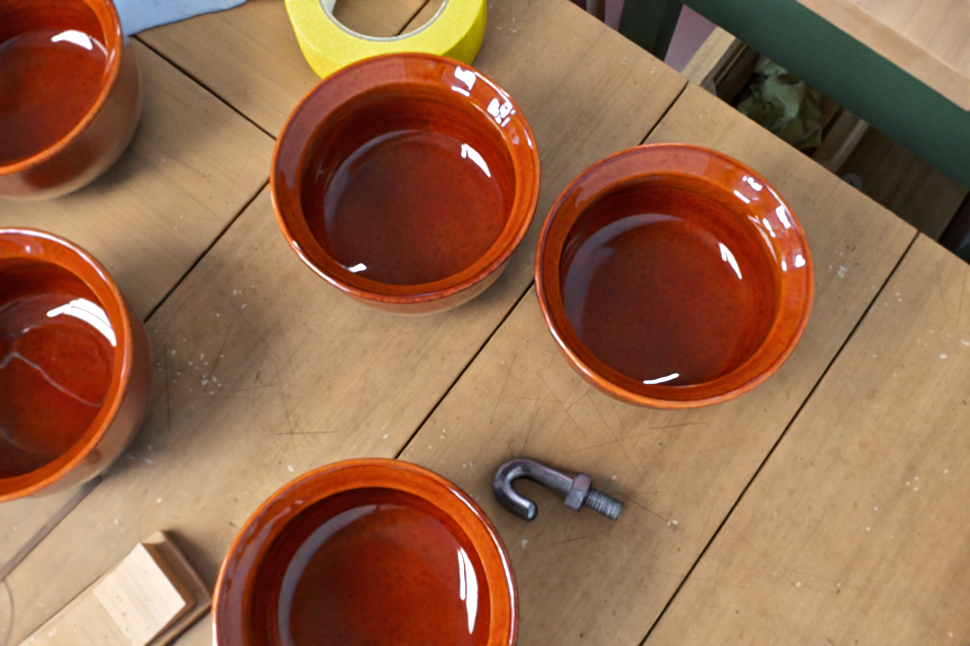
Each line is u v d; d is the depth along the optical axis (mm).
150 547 469
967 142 727
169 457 501
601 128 552
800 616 481
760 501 496
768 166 546
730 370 494
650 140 550
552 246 457
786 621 480
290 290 525
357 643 468
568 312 509
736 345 502
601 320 512
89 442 425
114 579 465
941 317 523
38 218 536
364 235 524
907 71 665
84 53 549
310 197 510
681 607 482
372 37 567
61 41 549
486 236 522
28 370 503
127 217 536
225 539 490
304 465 500
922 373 515
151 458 500
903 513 495
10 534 489
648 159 469
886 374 514
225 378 512
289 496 422
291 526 458
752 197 466
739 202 473
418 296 444
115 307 445
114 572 465
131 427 464
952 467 501
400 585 475
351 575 476
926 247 534
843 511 495
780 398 511
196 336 518
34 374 503
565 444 503
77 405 498
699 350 507
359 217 526
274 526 424
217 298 524
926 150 768
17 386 501
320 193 519
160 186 541
